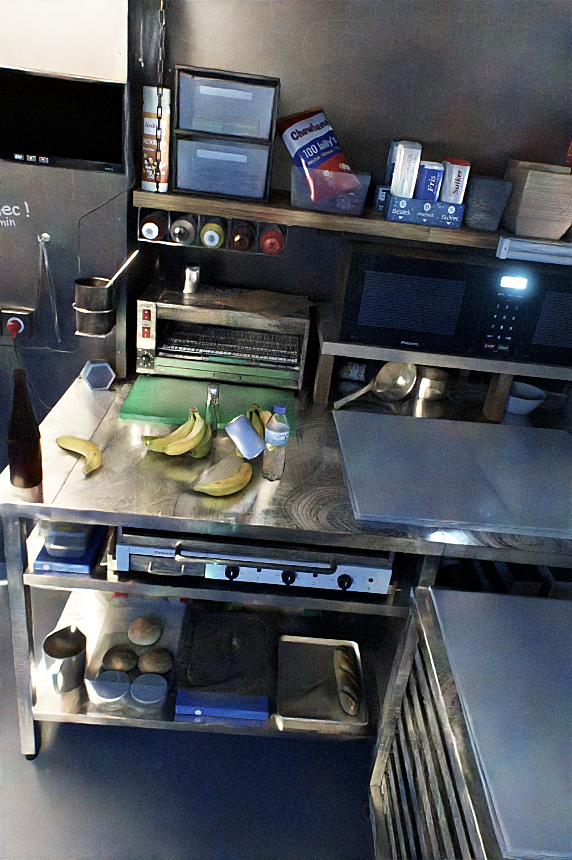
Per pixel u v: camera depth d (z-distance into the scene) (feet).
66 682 6.041
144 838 5.649
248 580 5.326
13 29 5.714
